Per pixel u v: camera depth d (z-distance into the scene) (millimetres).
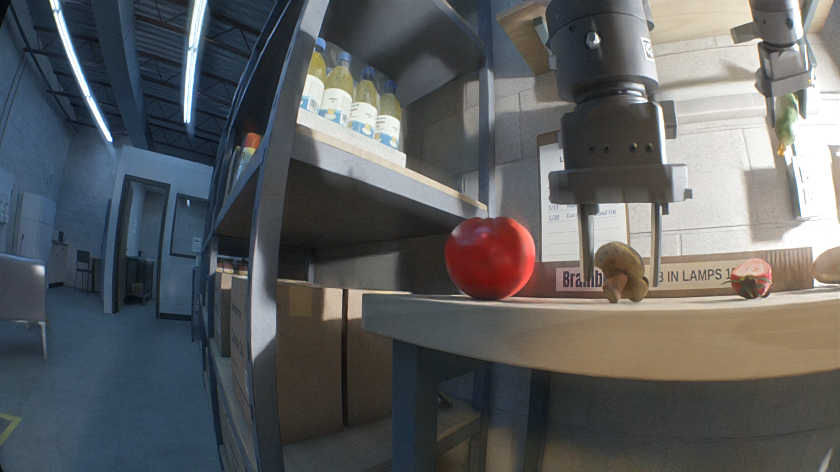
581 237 223
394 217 688
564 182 211
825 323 56
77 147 2569
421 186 558
